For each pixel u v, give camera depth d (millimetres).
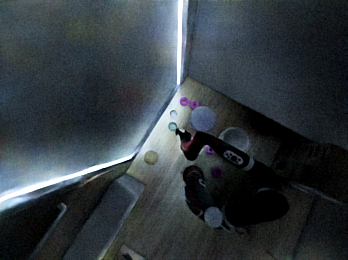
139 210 1037
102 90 417
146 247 981
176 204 1034
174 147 1129
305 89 705
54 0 214
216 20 637
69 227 638
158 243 983
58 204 448
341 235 775
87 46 301
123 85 503
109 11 304
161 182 1074
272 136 1111
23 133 277
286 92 792
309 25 470
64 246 728
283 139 1102
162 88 937
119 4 316
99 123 494
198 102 1207
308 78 643
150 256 967
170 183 1069
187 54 892
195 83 1249
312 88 678
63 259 786
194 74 1176
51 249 587
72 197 509
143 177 1088
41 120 297
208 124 960
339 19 419
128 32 387
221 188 1043
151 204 1042
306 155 826
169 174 1084
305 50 545
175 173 1084
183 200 1037
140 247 982
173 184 1066
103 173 675
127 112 650
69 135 394
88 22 276
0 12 174
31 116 274
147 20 432
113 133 636
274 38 569
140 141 1167
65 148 407
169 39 640
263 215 467
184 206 1028
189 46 838
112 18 319
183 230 993
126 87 528
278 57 632
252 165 560
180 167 1092
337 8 401
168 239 985
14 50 203
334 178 685
